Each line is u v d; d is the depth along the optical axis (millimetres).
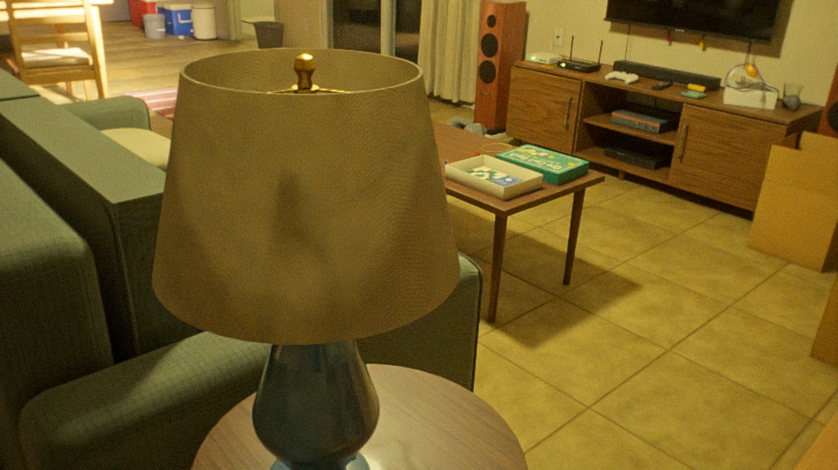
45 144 1244
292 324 590
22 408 1004
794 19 3297
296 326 591
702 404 1958
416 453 945
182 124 601
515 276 2644
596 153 3855
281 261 578
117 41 7185
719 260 2839
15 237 976
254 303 588
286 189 566
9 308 938
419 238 633
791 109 3129
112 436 939
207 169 581
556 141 3898
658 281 2646
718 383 2053
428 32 4983
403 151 606
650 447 1785
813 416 1925
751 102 3162
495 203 2114
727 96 3191
